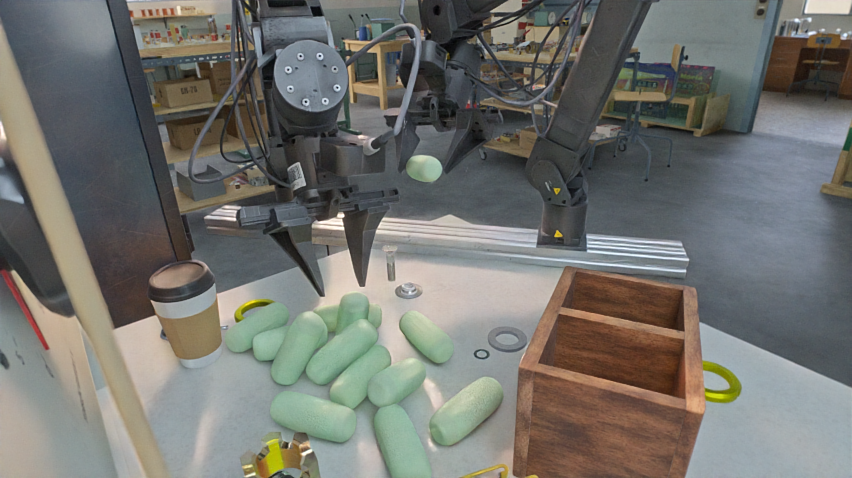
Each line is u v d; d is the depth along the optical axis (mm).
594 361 417
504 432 445
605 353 410
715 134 4938
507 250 726
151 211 772
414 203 3475
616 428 335
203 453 434
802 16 7017
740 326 2066
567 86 613
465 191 3661
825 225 2931
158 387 513
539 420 361
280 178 753
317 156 464
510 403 477
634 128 3880
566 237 693
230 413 477
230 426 462
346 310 505
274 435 407
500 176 3947
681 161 4159
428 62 602
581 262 703
